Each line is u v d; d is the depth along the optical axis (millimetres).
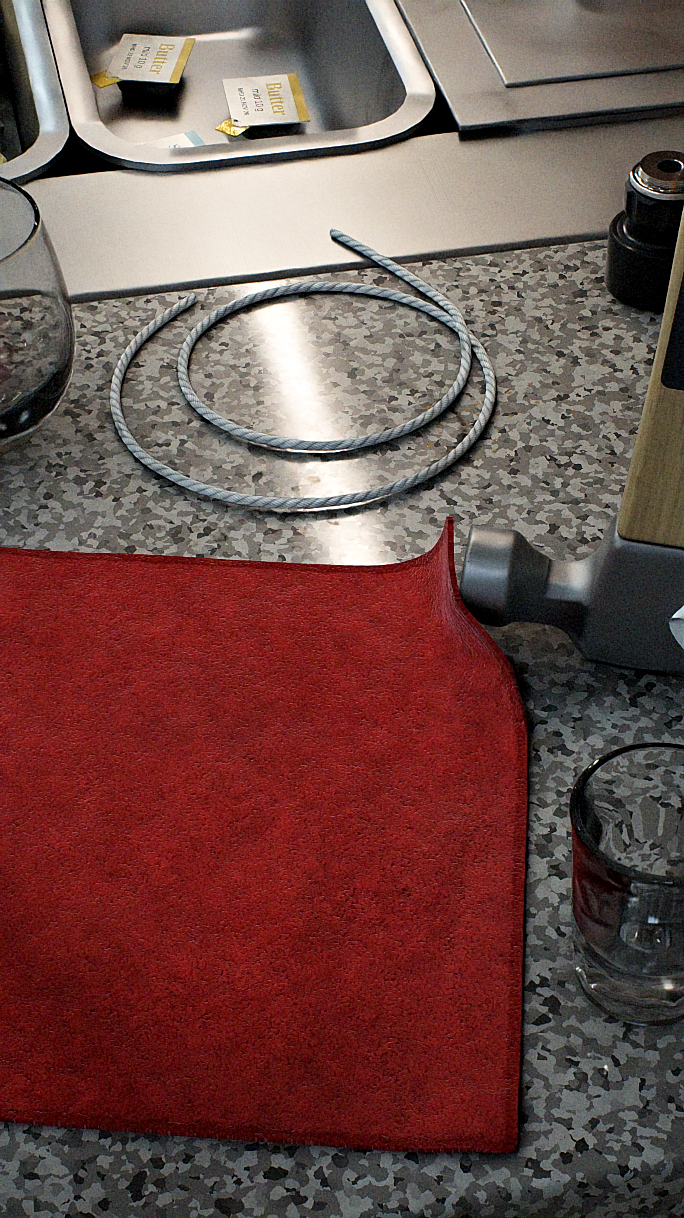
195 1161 648
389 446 893
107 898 717
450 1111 656
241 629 810
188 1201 638
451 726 773
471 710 777
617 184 1038
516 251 997
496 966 696
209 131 1259
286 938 706
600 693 789
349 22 1199
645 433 734
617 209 1022
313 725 774
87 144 1059
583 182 1039
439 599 808
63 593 826
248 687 788
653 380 721
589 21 1134
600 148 1061
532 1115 659
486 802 747
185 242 1003
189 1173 645
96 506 867
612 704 785
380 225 1013
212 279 983
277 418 907
